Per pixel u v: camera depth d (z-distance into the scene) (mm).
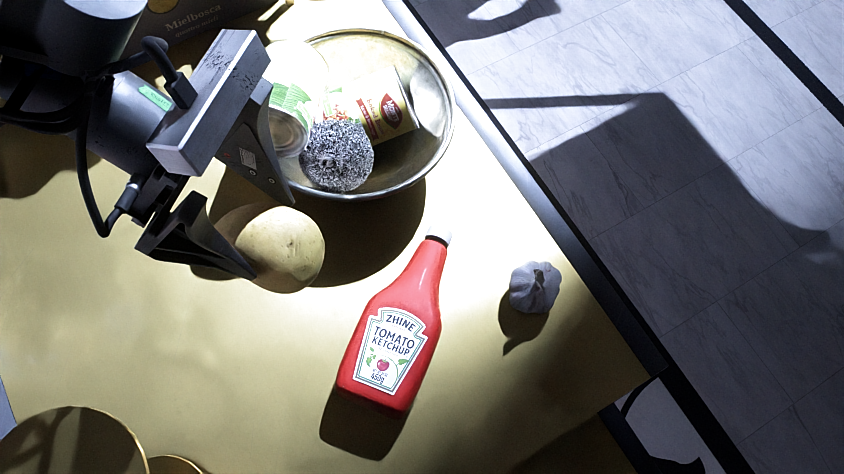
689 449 1709
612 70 2192
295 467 667
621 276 1899
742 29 2279
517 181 803
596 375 711
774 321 1853
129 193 425
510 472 772
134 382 697
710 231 1962
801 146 2091
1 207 775
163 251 477
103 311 727
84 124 384
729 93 2167
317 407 691
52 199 781
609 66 2198
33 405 684
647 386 1773
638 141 2083
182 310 730
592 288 750
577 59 2207
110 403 687
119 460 462
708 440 1718
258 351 714
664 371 1791
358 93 744
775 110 2144
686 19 2290
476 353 718
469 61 2193
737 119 2126
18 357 704
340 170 708
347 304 737
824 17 2314
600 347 723
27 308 726
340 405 693
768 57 2233
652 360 718
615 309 741
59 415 473
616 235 1951
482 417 691
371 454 674
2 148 808
